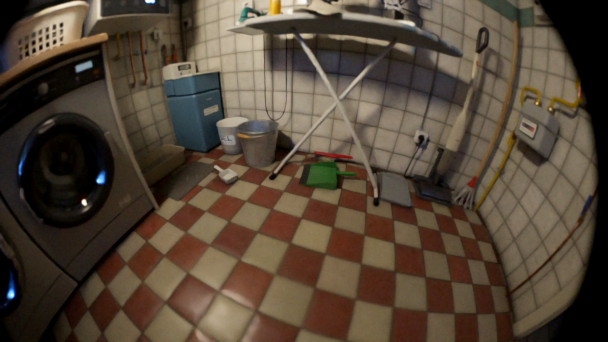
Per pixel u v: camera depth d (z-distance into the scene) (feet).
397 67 2.504
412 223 2.508
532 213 0.966
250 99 4.145
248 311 1.585
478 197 2.646
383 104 3.047
